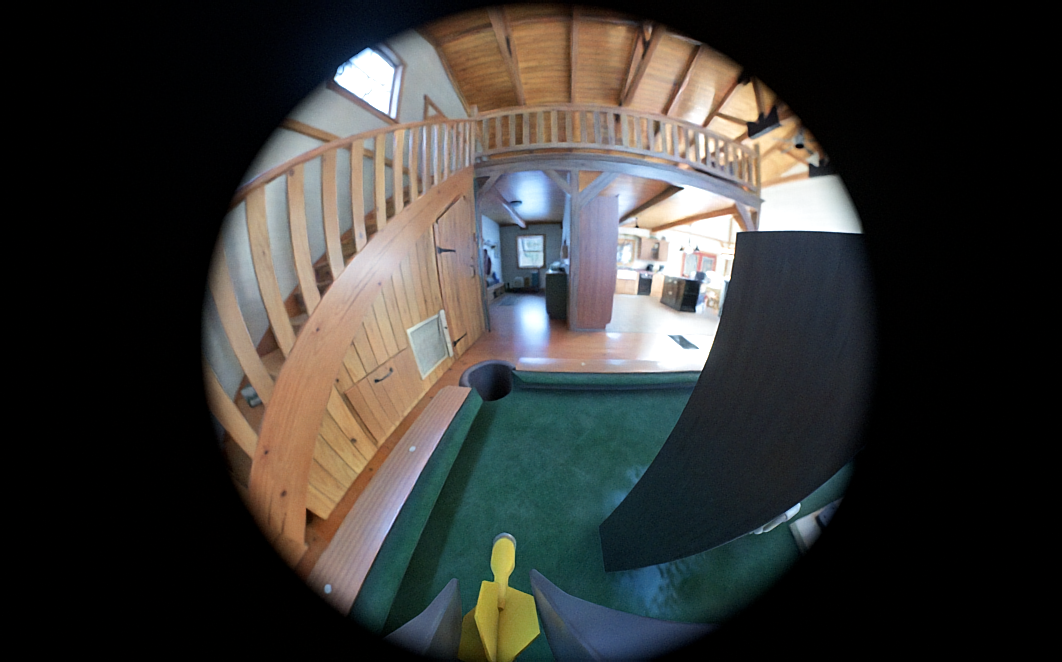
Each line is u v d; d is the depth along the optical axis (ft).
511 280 23.224
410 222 3.858
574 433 1.155
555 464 0.947
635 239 19.256
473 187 6.997
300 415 1.512
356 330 2.760
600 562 0.458
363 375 2.949
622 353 7.339
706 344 7.864
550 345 8.191
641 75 4.206
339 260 2.205
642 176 6.187
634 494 0.385
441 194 4.864
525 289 23.532
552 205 13.552
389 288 3.612
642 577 0.365
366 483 2.262
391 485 0.608
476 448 1.038
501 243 21.305
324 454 1.789
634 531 0.332
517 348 7.964
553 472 0.899
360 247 2.605
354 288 2.630
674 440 0.278
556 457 0.991
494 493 0.777
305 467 1.359
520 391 1.583
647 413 1.262
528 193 10.720
